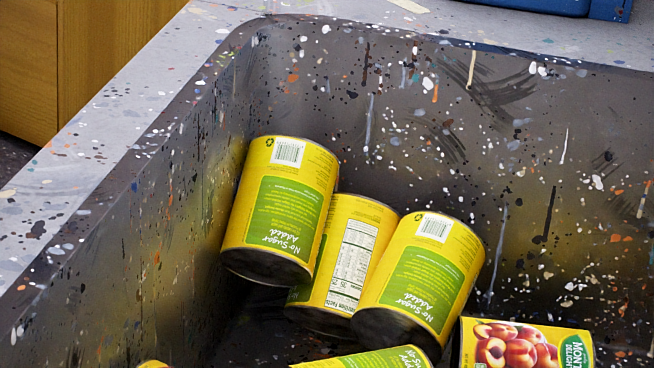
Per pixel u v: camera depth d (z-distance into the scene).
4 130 2.751
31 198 0.805
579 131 1.076
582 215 1.105
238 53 1.024
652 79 1.048
